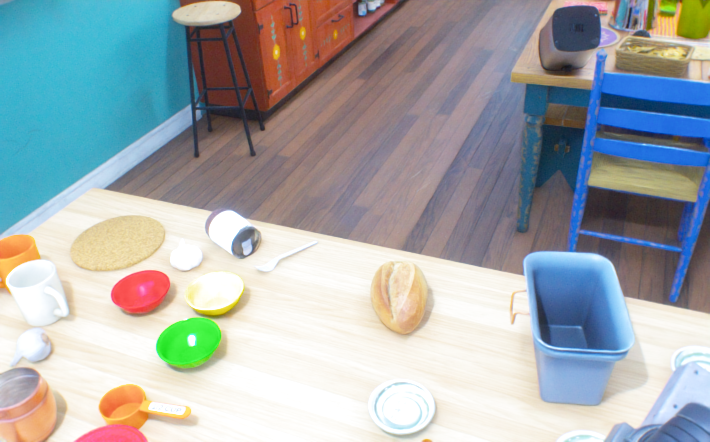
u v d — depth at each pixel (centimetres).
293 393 99.4
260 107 372.8
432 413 92.0
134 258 129.2
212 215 129.9
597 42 205.6
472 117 369.4
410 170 323.6
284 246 131.3
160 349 104.0
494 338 106.7
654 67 217.9
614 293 94.4
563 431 91.0
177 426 95.6
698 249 258.4
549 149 290.6
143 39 335.2
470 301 114.4
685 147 236.1
